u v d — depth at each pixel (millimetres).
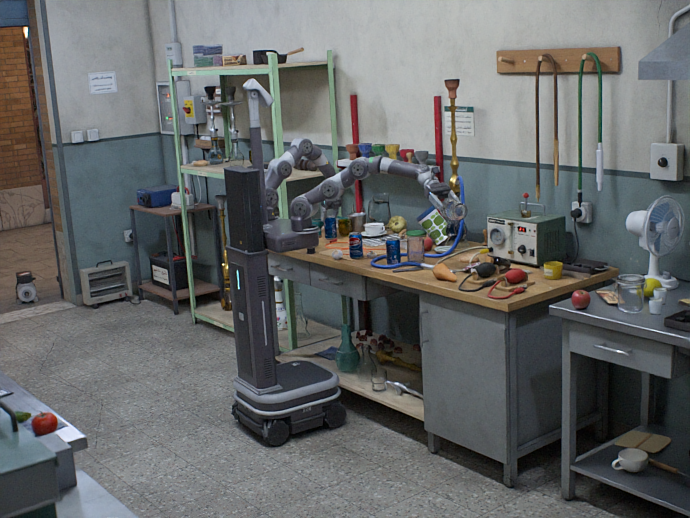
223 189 6400
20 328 6305
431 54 4525
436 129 4564
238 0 5803
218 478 3918
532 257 3920
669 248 3540
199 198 6703
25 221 10210
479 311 3597
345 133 5190
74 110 6553
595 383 3979
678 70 2882
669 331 3013
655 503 3489
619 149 3760
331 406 4327
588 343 3295
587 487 3649
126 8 6676
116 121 6764
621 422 4016
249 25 5757
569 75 3889
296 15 5346
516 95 4143
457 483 3751
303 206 4002
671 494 3231
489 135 4321
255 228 4038
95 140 6685
